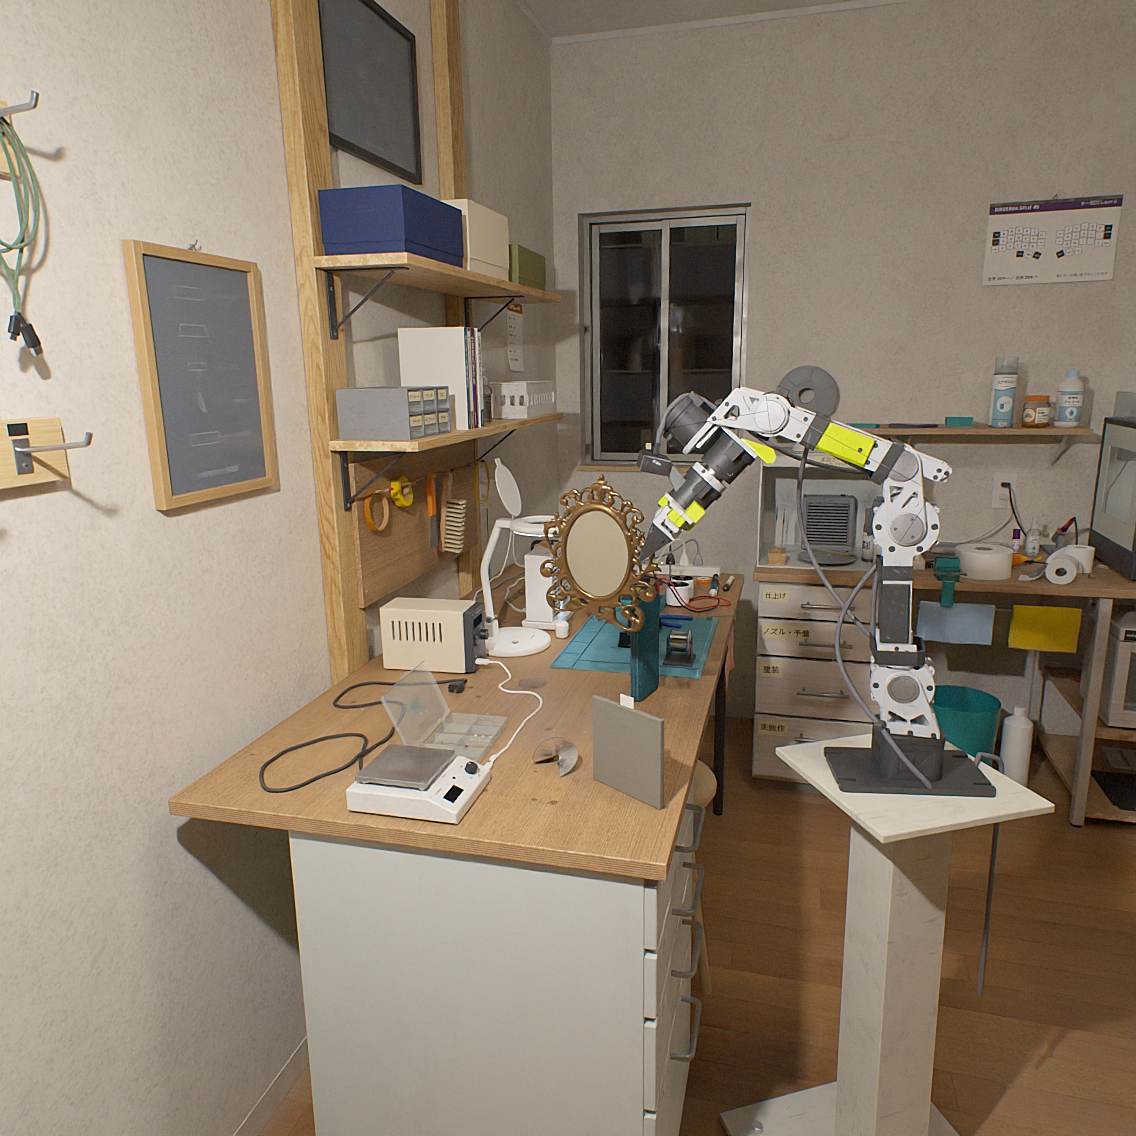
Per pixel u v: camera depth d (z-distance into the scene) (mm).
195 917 1341
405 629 1673
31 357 1014
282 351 1492
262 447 1433
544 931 1113
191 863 1325
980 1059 1678
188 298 1246
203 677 1330
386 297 1853
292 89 1445
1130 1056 1688
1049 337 2730
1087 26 2533
